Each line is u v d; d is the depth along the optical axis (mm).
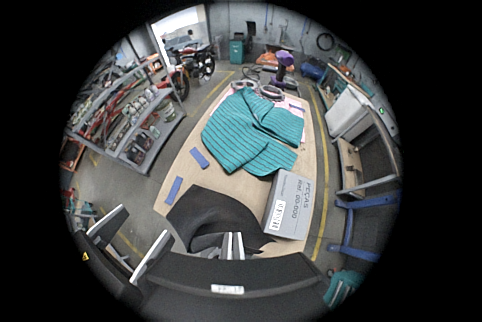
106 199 1076
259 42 1936
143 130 1534
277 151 257
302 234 150
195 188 219
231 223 187
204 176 245
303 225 156
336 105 1118
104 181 1199
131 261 766
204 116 319
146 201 1077
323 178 1103
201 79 2131
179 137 1396
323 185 1071
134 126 799
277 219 164
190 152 269
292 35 1347
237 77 2078
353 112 764
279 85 429
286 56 267
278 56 307
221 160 247
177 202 213
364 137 910
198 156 264
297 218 162
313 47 1390
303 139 271
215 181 240
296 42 1504
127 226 946
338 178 1088
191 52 1124
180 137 1395
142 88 2517
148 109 884
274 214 168
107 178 1218
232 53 2211
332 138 1340
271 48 799
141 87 2598
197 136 289
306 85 2054
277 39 1595
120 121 1822
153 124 1568
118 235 884
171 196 228
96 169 1316
